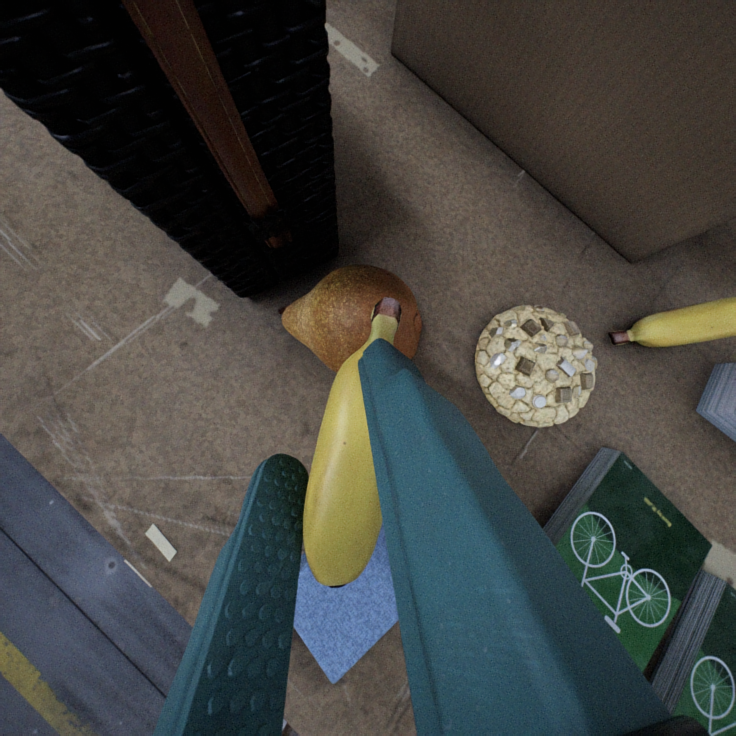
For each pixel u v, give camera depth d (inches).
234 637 2.06
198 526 6.22
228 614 2.14
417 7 7.84
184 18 2.08
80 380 6.40
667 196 7.25
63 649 31.70
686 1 5.02
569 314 8.54
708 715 6.47
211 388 6.76
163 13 1.99
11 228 6.77
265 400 6.88
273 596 2.45
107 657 32.11
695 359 8.90
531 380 6.96
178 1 2.00
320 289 5.05
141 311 6.85
